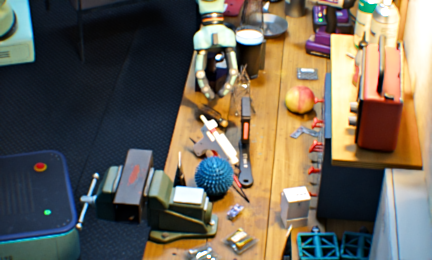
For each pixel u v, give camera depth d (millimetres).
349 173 1998
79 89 4155
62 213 3020
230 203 2118
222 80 2524
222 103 2476
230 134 2354
